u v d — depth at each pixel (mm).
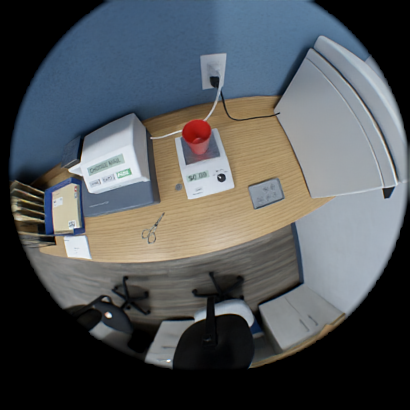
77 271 948
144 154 336
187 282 1026
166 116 389
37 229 316
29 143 170
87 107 233
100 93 219
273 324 535
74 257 306
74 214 343
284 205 371
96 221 359
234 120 455
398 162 69
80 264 991
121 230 354
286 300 762
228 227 359
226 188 367
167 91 307
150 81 256
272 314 657
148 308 898
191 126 314
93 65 145
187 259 1100
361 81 98
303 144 352
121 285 971
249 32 173
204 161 366
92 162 264
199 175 362
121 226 358
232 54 233
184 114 407
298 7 87
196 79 294
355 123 153
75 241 321
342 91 154
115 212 344
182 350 221
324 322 299
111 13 69
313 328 307
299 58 237
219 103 395
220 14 129
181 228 360
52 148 269
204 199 382
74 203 355
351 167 190
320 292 598
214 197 383
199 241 349
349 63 102
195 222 364
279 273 1019
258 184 377
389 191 99
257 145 427
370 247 273
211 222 364
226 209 373
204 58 231
